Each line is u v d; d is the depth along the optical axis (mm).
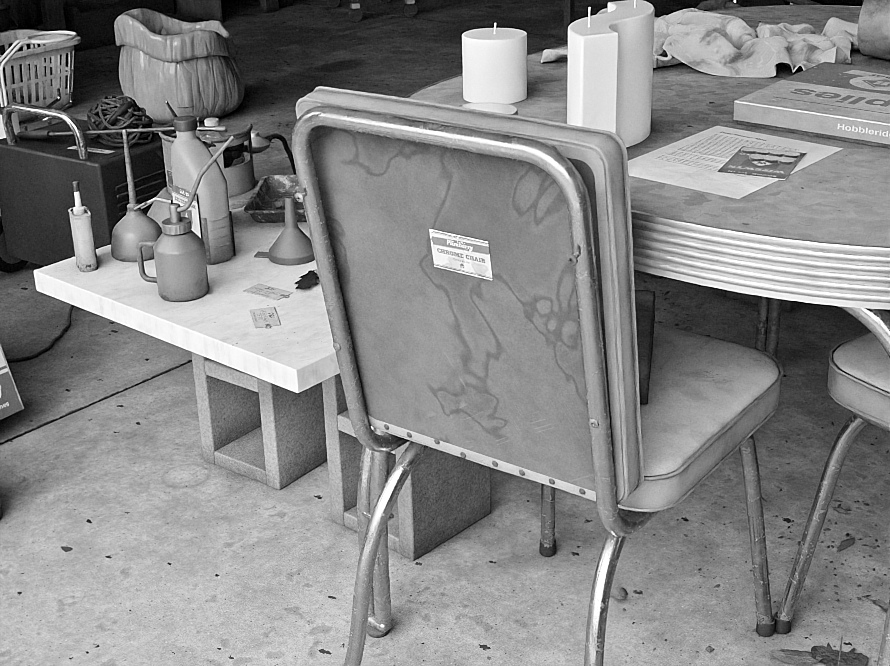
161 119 4649
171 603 2023
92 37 5998
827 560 2082
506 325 1384
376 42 5951
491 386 1444
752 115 1602
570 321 1327
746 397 1615
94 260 2085
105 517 2260
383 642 1922
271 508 2274
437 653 1895
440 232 1374
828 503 1810
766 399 1650
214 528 2219
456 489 2147
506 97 1740
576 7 6642
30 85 5138
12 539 2201
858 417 1713
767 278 1260
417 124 1283
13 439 2531
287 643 1925
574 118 1439
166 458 2447
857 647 1878
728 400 1602
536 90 1810
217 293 1986
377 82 5218
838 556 2092
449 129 1262
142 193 3120
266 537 2190
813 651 1863
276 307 1929
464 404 1486
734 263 1271
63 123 3341
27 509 2290
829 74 1729
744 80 1836
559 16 6425
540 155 1205
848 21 2218
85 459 2451
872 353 1708
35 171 3131
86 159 3027
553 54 1950
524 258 1322
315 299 1954
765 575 1859
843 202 1336
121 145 3098
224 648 1917
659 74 1882
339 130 1390
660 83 1831
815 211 1312
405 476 1658
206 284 1977
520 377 1410
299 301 1948
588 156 1211
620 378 1326
